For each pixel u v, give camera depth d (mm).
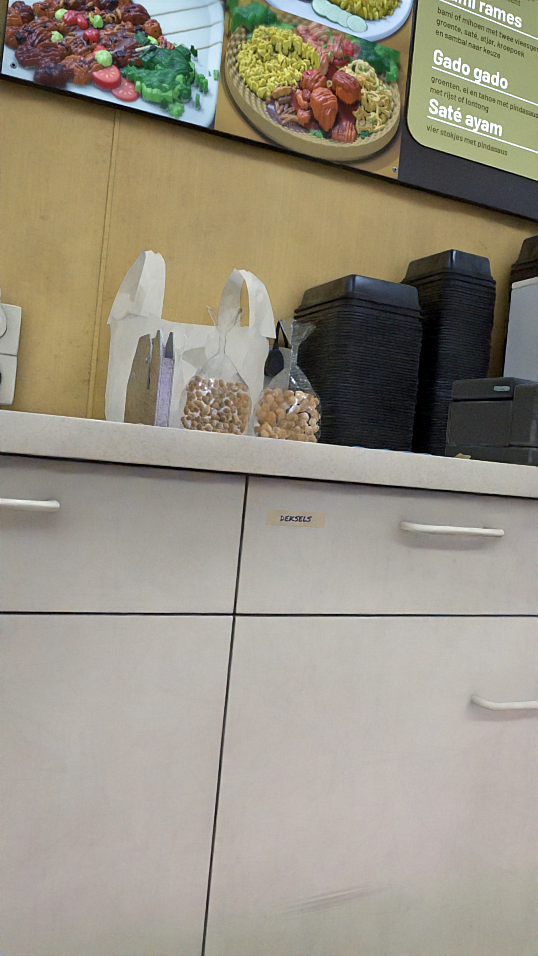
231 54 1483
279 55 1522
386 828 990
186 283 1499
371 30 1601
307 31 1543
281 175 1565
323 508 926
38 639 801
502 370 1770
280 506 903
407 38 1637
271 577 903
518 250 1816
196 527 863
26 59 1335
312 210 1597
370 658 964
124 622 836
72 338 1419
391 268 1680
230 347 1335
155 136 1457
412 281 1606
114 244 1439
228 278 1442
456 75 1685
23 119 1361
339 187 1618
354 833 971
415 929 1019
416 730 999
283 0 1519
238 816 904
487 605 1034
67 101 1389
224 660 886
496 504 1030
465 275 1516
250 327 1354
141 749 852
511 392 1186
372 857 984
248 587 892
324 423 1406
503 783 1064
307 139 1557
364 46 1597
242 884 912
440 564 999
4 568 783
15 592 789
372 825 981
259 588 898
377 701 972
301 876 944
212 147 1503
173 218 1481
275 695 915
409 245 1695
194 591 866
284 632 914
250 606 895
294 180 1577
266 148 1544
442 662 1009
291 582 914
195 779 880
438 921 1033
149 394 1112
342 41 1576
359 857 976
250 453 857
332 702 946
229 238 1528
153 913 869
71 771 822
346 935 975
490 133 1730
